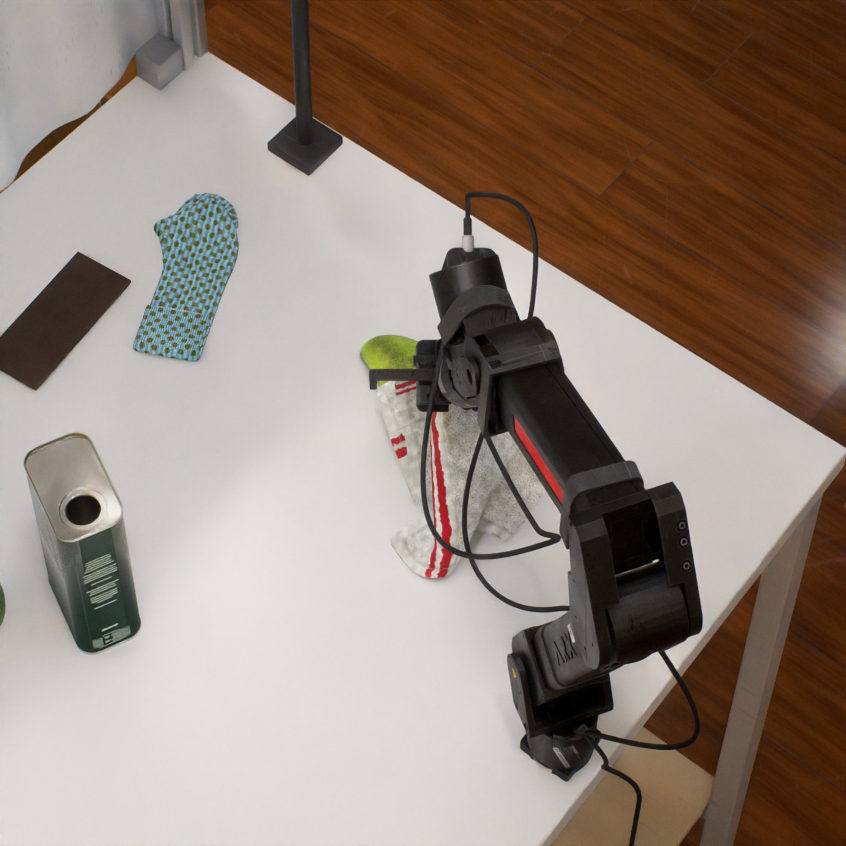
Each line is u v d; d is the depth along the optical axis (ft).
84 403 7.077
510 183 11.724
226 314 7.300
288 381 7.140
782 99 12.115
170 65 7.866
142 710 6.425
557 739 6.170
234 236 7.463
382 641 6.572
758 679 7.946
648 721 9.835
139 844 6.176
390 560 6.741
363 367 7.177
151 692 6.461
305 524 6.814
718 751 9.751
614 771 6.284
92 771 6.307
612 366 7.193
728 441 7.022
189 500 6.861
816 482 6.932
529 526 6.821
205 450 6.974
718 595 6.682
